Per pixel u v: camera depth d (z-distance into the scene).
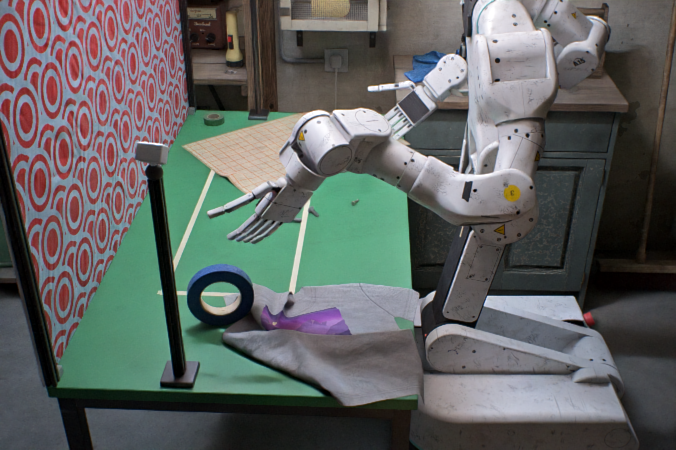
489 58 1.478
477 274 1.977
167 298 1.359
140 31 1.954
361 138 1.421
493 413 1.962
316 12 2.567
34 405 2.510
